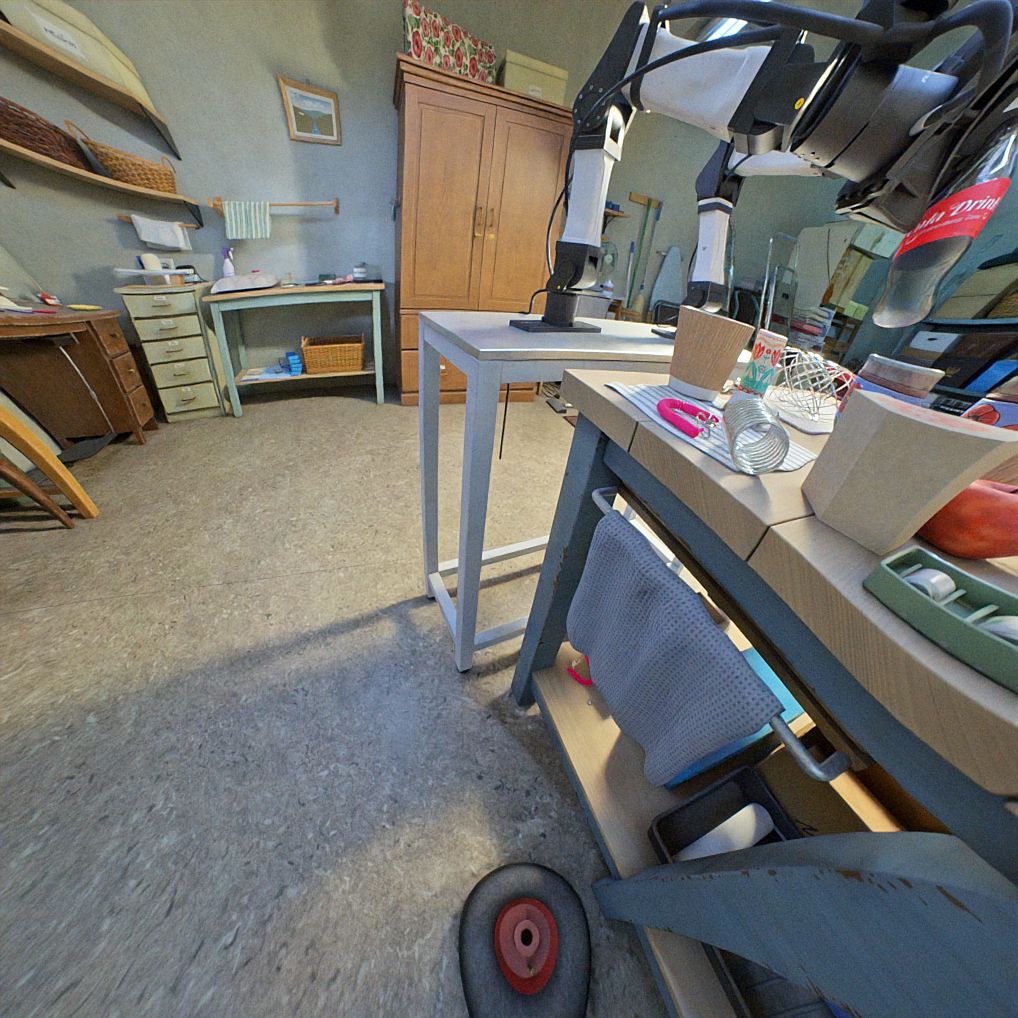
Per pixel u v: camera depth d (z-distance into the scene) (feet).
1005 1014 0.571
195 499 4.925
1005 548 0.724
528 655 2.781
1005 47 0.922
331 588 4.025
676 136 7.302
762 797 1.959
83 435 5.463
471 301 7.280
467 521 2.237
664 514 1.325
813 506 0.911
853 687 0.701
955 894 0.569
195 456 5.856
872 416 0.717
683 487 1.081
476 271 6.920
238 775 2.348
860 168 1.150
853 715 0.699
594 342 2.071
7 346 4.532
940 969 0.612
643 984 1.736
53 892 1.826
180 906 1.779
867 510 0.765
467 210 6.117
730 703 0.910
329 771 2.539
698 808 2.029
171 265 5.879
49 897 1.816
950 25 0.955
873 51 1.009
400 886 1.984
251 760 2.463
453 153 5.377
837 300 9.907
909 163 1.110
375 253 7.362
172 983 1.629
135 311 5.327
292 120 5.293
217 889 1.832
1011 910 0.530
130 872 1.862
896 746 0.624
